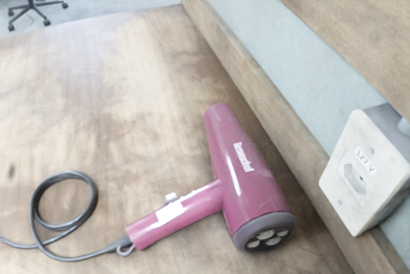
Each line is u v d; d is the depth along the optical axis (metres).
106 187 0.432
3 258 0.353
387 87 0.253
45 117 0.512
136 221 0.368
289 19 0.393
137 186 0.436
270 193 0.352
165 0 2.727
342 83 0.334
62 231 0.384
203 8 0.643
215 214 0.416
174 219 0.364
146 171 0.453
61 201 0.412
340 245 0.388
